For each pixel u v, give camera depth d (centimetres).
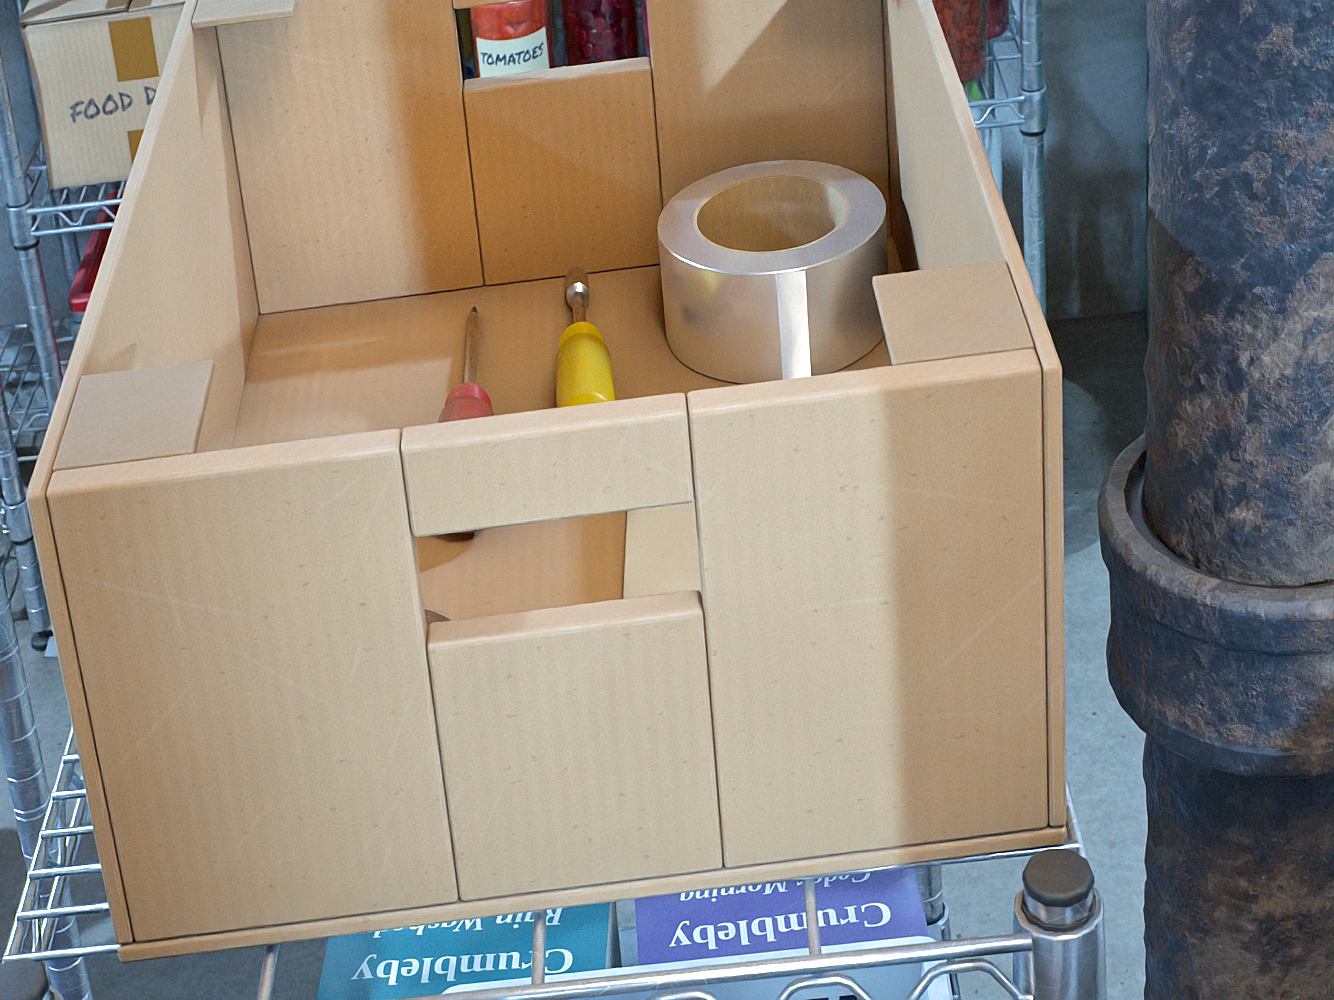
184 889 89.3
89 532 83.3
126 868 88.8
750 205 125.2
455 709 86.8
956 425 83.4
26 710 157.4
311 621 85.1
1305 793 105.3
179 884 89.2
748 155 128.0
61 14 274.2
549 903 90.4
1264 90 93.3
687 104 126.7
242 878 89.2
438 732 87.2
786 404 82.7
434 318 128.0
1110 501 106.9
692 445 83.2
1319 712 101.8
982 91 321.8
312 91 125.4
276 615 85.0
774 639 86.4
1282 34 92.1
